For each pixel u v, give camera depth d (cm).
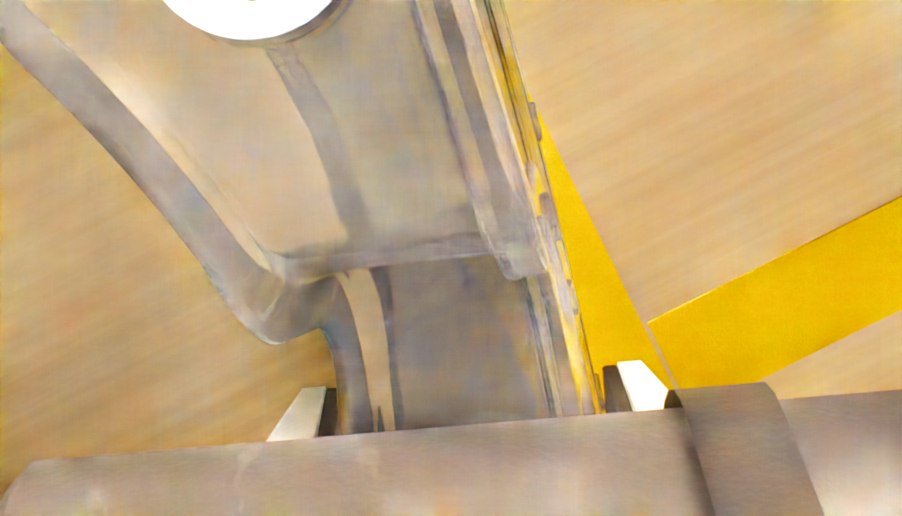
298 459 12.1
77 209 28.3
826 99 29.8
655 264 30.5
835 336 31.7
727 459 11.3
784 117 29.8
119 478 12.0
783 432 11.6
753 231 30.6
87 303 29.0
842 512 11.2
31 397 29.5
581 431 12.1
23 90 27.4
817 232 30.8
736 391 12.3
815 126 30.0
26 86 27.4
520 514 11.4
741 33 29.0
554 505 11.4
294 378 30.2
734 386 12.4
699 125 29.6
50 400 29.6
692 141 29.7
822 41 29.3
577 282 30.4
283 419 24.3
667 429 12.0
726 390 12.3
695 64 29.1
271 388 30.2
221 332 29.7
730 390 12.3
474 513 11.4
